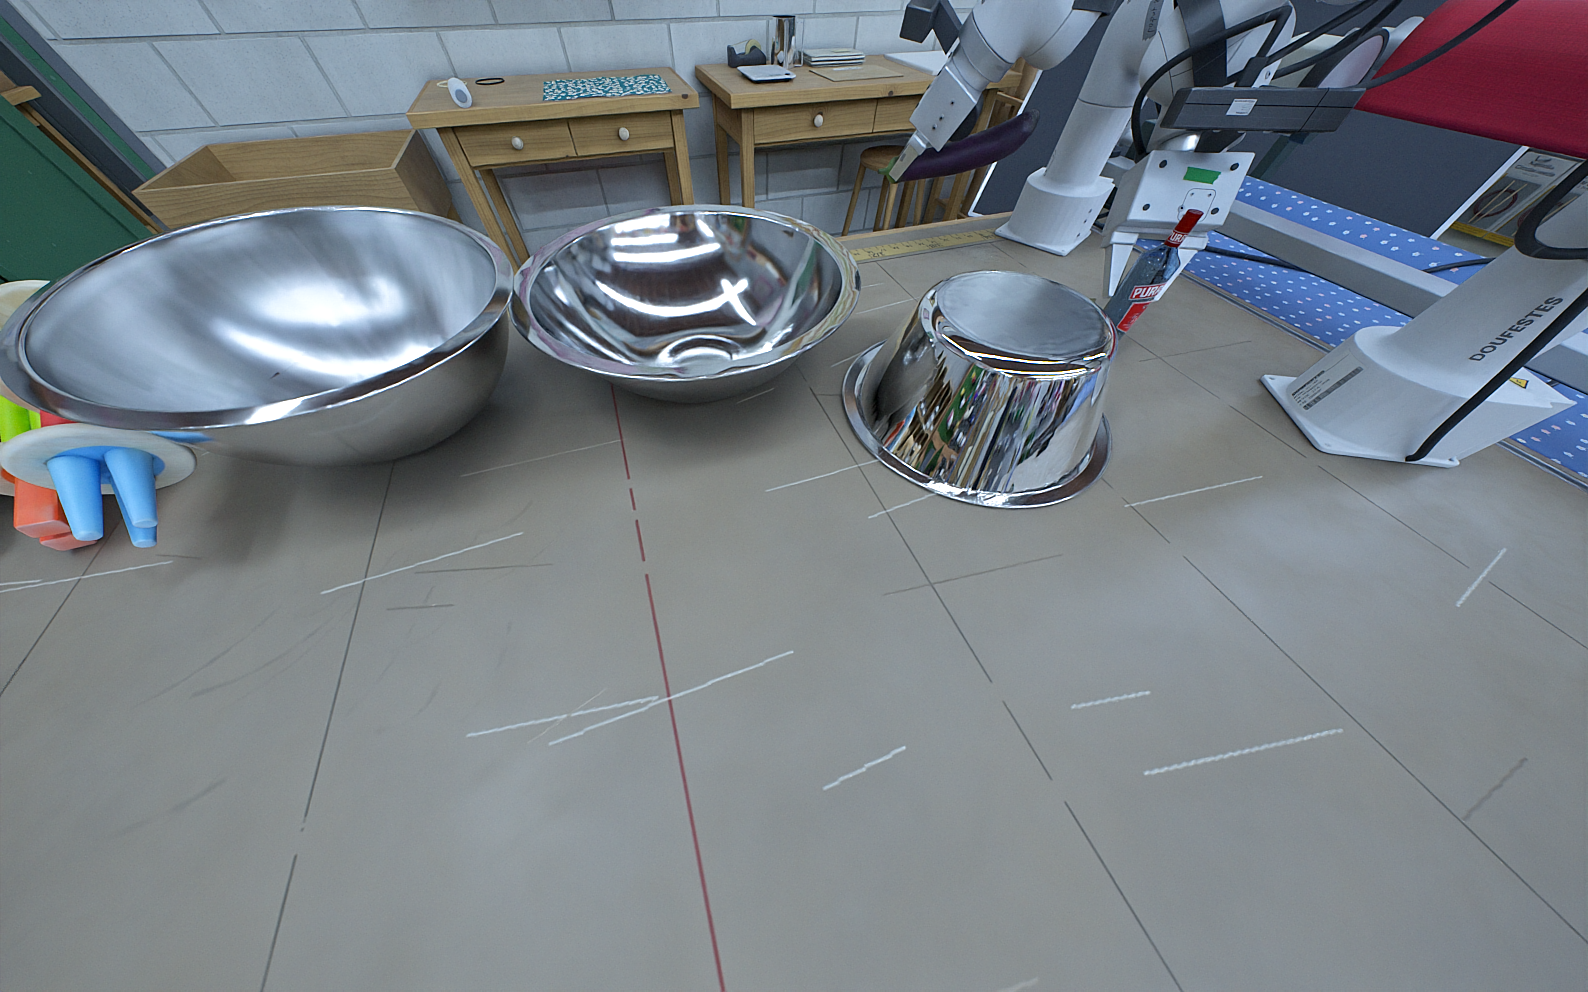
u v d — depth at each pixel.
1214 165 0.411
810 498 0.394
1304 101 0.338
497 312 0.344
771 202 2.137
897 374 0.409
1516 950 0.220
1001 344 0.347
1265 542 0.368
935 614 0.328
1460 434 0.393
